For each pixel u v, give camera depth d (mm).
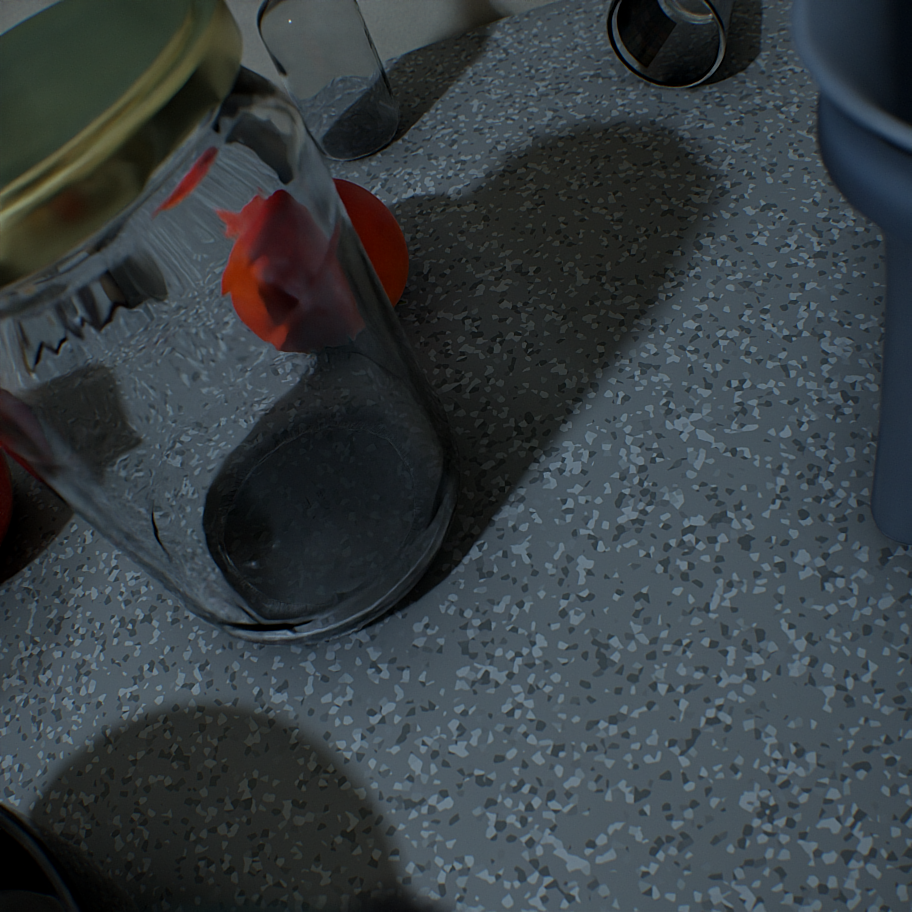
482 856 195
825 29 112
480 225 315
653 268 281
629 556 228
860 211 114
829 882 170
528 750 207
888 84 124
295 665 237
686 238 285
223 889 205
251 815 215
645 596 221
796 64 322
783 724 193
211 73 132
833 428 232
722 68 332
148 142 124
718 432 241
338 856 204
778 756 189
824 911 167
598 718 207
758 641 206
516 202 317
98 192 122
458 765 209
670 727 201
